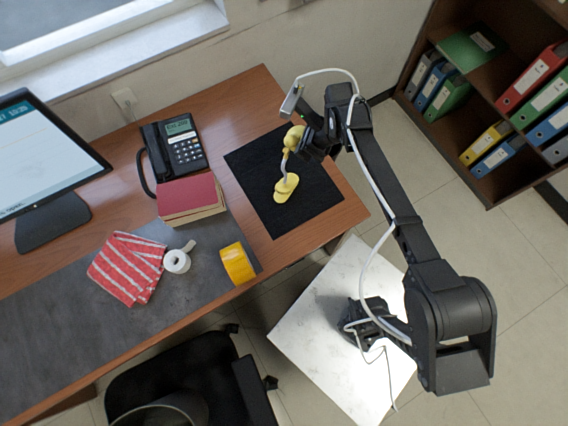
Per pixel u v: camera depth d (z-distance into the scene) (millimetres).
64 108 930
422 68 1719
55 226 948
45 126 719
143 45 929
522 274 1672
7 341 851
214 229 957
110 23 911
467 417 1454
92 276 880
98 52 920
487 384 373
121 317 873
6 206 834
